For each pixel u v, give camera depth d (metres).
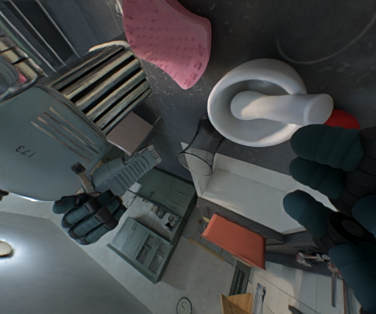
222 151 0.316
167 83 0.232
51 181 0.405
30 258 2.409
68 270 2.631
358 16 0.102
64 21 1.412
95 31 1.337
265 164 0.283
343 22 0.107
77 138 0.437
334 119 0.134
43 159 0.380
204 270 3.043
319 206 0.052
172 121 0.312
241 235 0.817
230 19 0.135
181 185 3.623
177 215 3.178
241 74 0.120
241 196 0.859
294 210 0.055
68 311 1.899
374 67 0.117
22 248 2.526
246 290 1.537
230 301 1.283
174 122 0.312
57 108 0.389
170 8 0.120
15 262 2.172
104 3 1.093
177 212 3.252
